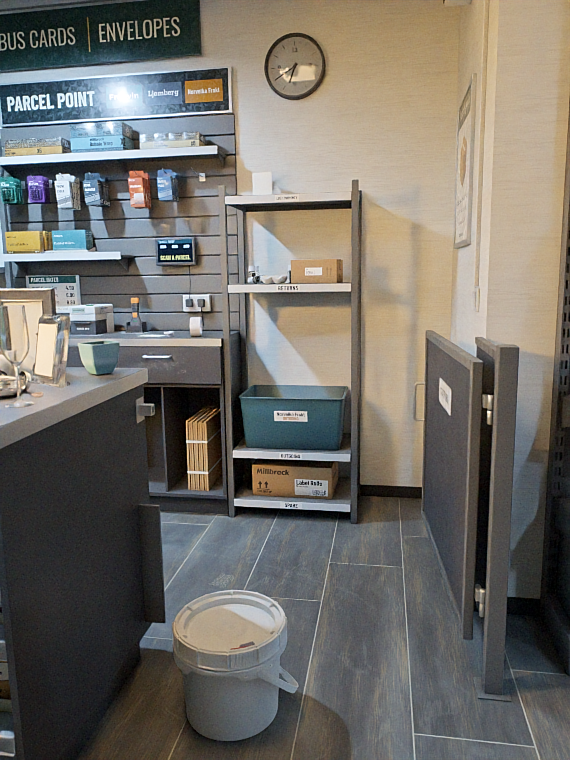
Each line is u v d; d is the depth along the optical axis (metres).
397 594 2.243
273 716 1.615
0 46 3.138
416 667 1.826
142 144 2.967
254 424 2.915
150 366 2.890
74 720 1.428
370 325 3.096
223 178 3.077
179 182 3.118
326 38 2.906
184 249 3.128
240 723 1.539
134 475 1.756
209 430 3.020
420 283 3.020
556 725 1.585
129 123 3.111
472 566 1.722
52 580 1.325
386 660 1.861
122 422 1.671
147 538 1.795
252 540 2.720
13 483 1.181
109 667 1.609
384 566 2.459
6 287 3.360
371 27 2.864
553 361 1.947
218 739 1.547
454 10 2.793
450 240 2.962
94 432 1.510
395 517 2.950
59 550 1.352
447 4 2.414
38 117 3.181
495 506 1.609
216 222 3.120
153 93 3.059
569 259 1.829
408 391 3.119
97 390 1.493
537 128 1.843
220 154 2.972
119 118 3.110
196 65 3.029
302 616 2.108
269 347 3.204
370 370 3.134
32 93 3.165
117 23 3.018
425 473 2.610
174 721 1.620
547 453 1.998
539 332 1.940
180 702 1.692
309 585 2.318
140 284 3.244
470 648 1.914
